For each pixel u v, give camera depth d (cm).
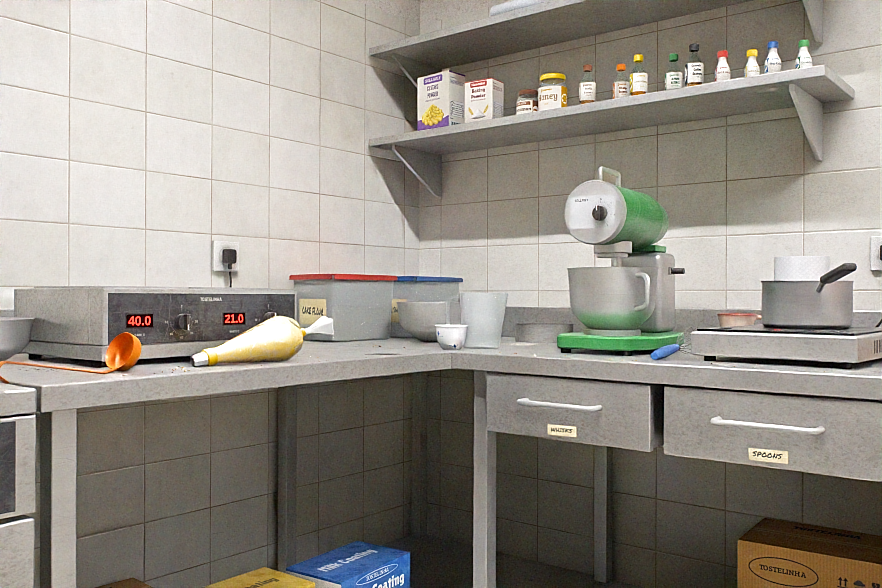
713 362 165.0
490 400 187.5
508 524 267.6
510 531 267.1
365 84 270.9
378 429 276.1
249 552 234.3
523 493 264.0
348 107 264.8
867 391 137.6
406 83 286.8
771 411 148.1
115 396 127.5
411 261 289.1
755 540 178.5
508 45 258.0
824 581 168.8
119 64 202.9
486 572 191.1
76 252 194.5
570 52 253.6
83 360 164.2
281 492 237.2
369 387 272.6
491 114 249.2
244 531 232.9
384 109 278.1
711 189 225.5
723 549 223.0
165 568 213.2
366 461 271.6
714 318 222.5
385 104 278.4
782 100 204.2
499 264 270.3
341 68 262.3
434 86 263.4
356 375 168.8
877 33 199.6
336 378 164.4
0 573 111.1
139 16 207.1
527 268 263.3
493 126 237.5
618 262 194.0
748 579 177.8
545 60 259.3
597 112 218.4
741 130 220.3
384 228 278.2
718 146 224.3
